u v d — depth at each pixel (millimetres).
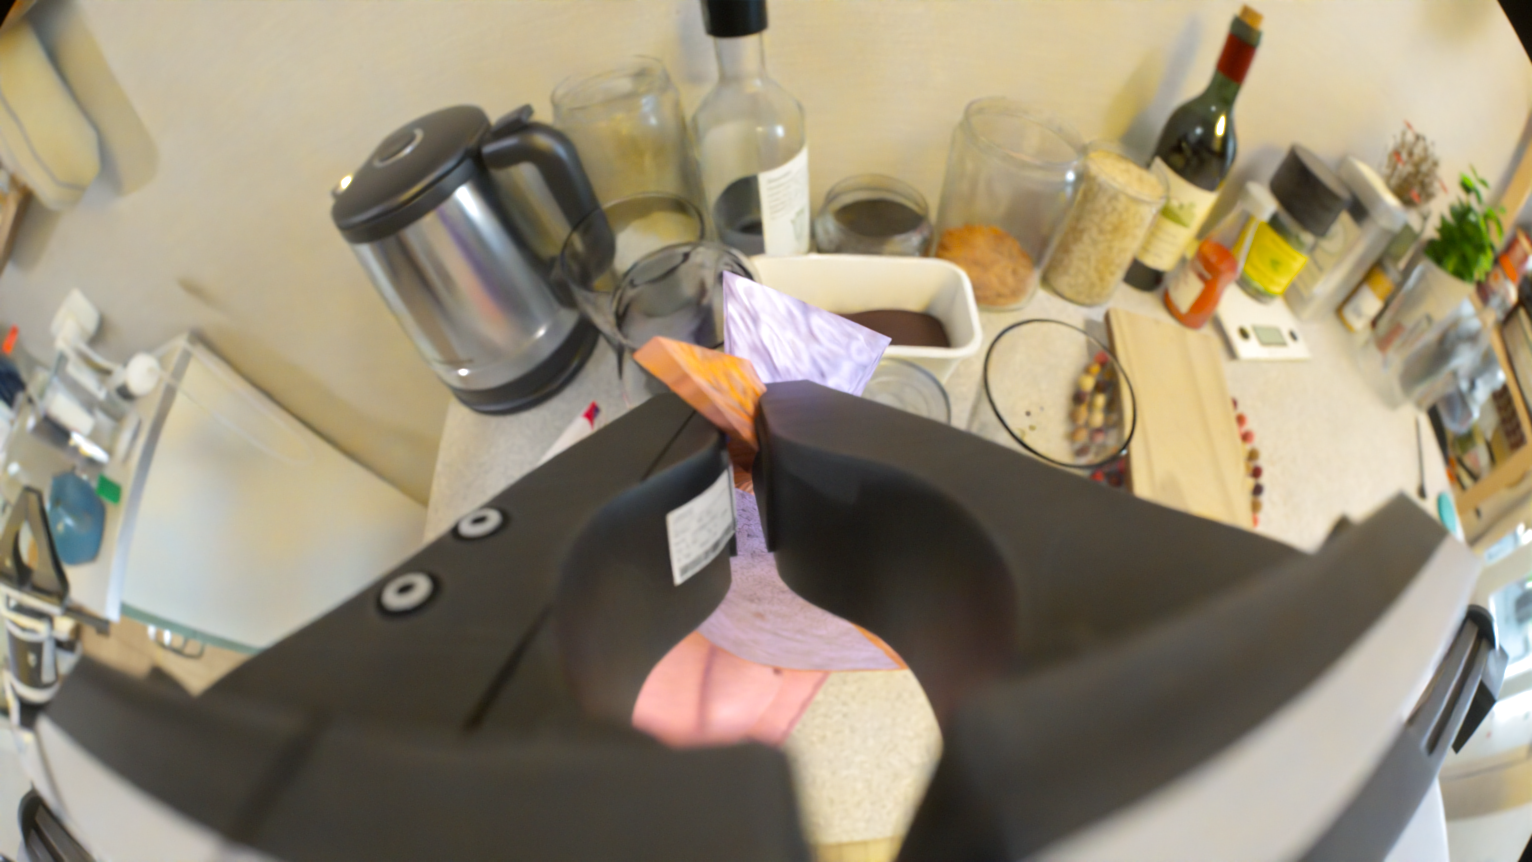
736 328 79
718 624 228
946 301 374
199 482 469
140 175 230
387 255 267
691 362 60
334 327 531
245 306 457
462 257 293
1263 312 396
